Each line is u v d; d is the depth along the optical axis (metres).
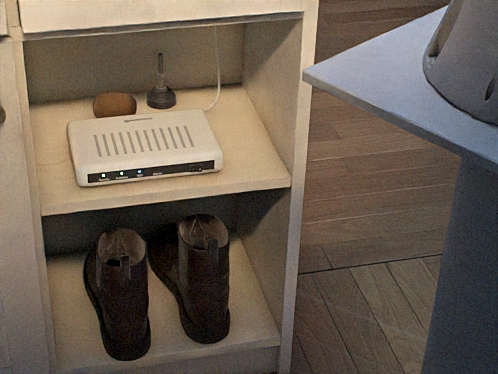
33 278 1.377
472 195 0.944
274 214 1.538
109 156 1.375
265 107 1.514
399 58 0.929
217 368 1.610
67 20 1.175
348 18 2.842
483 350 1.015
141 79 1.602
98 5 1.173
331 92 0.887
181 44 1.584
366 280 1.855
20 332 1.426
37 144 1.471
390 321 1.761
